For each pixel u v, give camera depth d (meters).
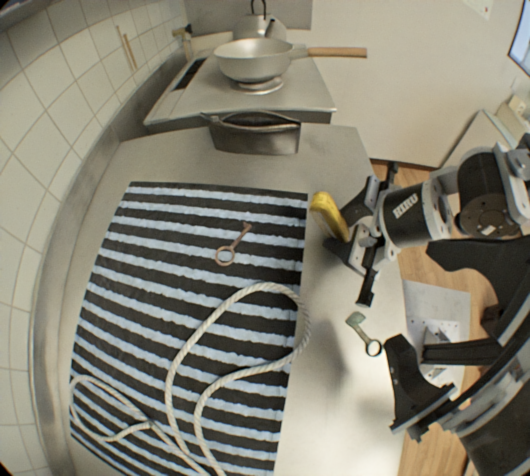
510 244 0.051
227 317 0.243
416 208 0.147
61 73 0.181
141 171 0.357
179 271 0.268
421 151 1.233
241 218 0.299
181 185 0.330
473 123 0.832
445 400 0.085
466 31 0.380
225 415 0.190
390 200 0.174
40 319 0.188
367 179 0.230
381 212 0.180
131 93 0.418
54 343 0.205
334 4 0.508
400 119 1.034
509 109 0.586
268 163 0.349
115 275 0.266
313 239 0.288
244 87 0.458
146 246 0.285
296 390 0.206
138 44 0.374
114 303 0.247
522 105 0.482
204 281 0.262
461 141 0.994
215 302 0.250
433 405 0.086
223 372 0.214
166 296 0.254
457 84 0.695
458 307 0.522
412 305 0.543
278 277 0.263
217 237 0.288
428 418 0.083
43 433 0.089
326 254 0.278
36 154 0.190
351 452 0.160
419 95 0.852
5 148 0.121
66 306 0.244
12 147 0.134
